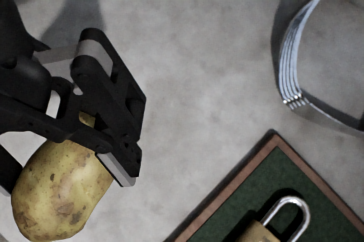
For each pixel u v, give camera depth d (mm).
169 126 583
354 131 540
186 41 585
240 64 580
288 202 546
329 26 575
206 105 581
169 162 581
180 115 582
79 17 593
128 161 336
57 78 313
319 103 573
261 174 561
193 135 581
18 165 394
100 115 294
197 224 565
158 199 580
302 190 558
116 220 582
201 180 578
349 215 555
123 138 305
